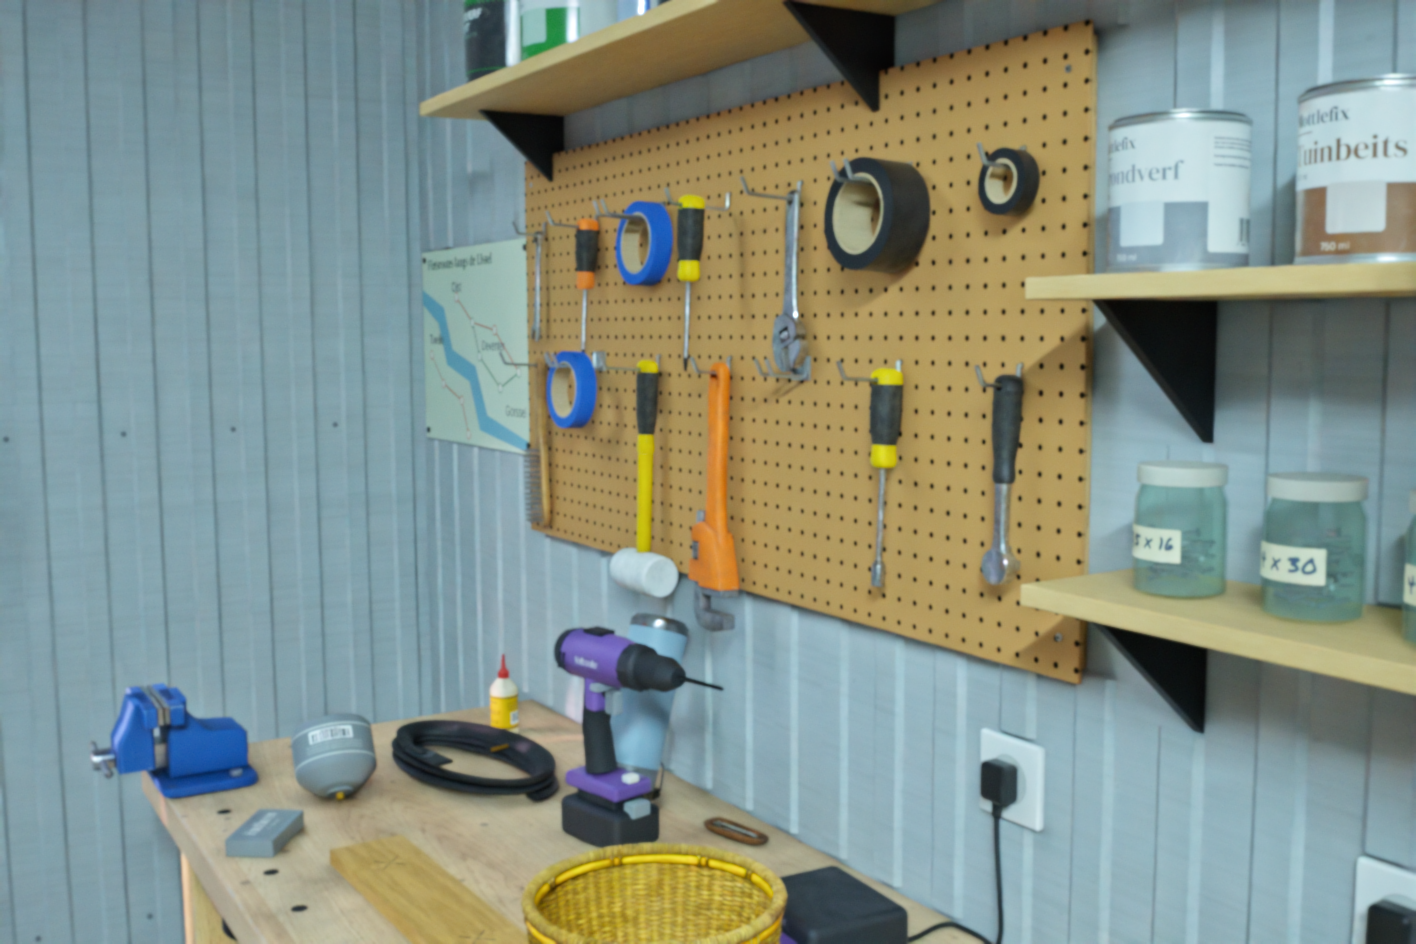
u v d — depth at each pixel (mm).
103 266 2407
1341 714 1062
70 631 2426
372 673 2725
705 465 1802
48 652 2403
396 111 2658
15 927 2411
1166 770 1206
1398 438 1004
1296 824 1097
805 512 1618
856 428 1527
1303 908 1100
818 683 1654
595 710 1682
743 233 1696
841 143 1520
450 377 2603
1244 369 1121
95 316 2404
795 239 1576
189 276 2480
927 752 1490
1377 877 1030
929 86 1393
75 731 2442
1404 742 1012
